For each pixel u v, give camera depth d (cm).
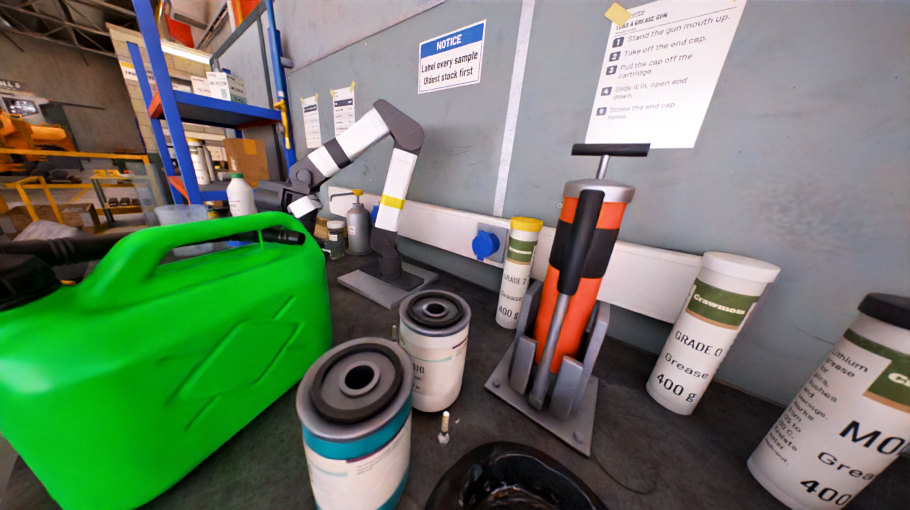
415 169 71.3
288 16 105.4
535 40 44.8
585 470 25.7
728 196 33.9
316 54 97.9
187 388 21.1
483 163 56.8
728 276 27.1
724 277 27.4
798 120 29.1
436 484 23.5
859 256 28.5
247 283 25.2
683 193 36.7
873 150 26.6
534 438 28.5
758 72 30.2
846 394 20.7
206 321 21.6
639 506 23.1
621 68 38.1
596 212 22.6
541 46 44.4
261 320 26.2
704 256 29.6
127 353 17.5
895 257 27.1
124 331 17.8
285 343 29.4
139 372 18.0
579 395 29.7
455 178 62.8
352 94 82.4
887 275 27.6
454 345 27.3
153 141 399.6
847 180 27.9
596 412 32.1
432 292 33.4
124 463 18.5
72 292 18.2
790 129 29.6
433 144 65.0
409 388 19.0
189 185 97.5
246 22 134.3
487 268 62.5
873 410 19.6
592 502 19.7
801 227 30.6
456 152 61.0
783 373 34.2
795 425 23.4
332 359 21.0
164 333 19.3
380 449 17.0
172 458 20.9
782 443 24.2
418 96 64.8
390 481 19.1
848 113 27.0
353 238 80.2
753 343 35.4
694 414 32.8
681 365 31.5
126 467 18.7
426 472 24.6
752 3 29.4
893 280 27.5
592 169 43.4
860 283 28.8
